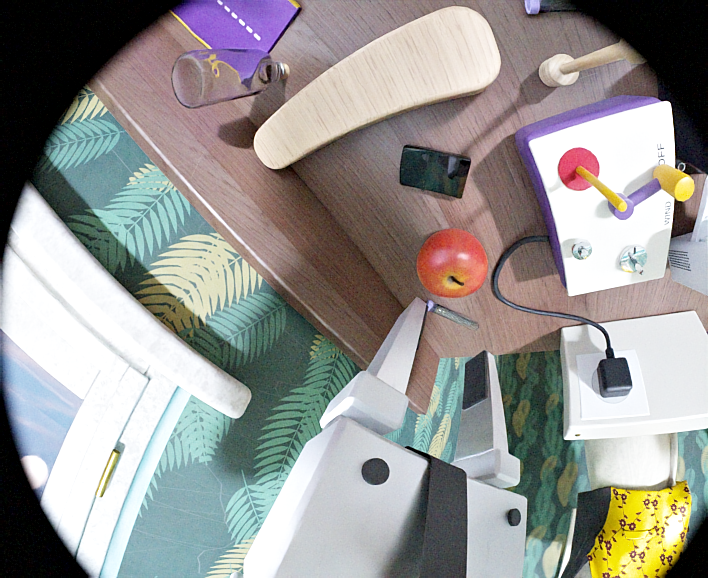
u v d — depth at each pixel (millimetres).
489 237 199
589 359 196
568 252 124
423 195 190
